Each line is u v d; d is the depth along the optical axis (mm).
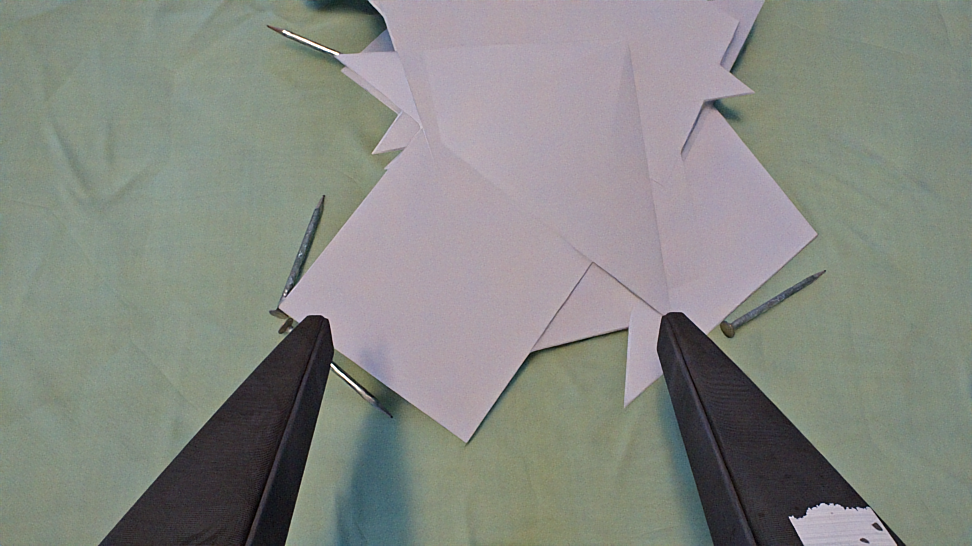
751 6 260
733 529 119
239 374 217
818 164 258
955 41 283
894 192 257
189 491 119
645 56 236
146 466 206
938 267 247
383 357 207
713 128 247
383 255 209
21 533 197
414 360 209
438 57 218
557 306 221
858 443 224
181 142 242
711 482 130
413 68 216
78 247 227
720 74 242
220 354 219
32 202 231
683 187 236
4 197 231
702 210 240
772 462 125
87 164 237
